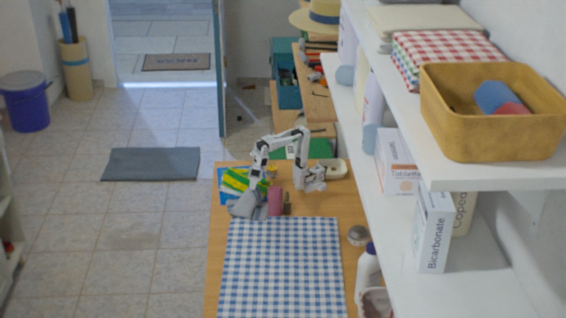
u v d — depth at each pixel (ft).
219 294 5.637
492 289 3.717
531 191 3.403
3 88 13.422
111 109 15.211
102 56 15.856
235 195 6.999
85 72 15.249
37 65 14.221
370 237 6.405
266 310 5.467
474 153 2.923
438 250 3.723
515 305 3.605
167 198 11.996
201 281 10.012
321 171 7.081
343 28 6.477
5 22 13.637
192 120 14.793
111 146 13.667
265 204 6.865
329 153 10.696
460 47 3.685
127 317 9.309
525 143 2.905
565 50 3.180
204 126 14.545
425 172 2.923
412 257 3.957
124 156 13.235
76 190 12.173
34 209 11.609
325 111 8.009
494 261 3.938
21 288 9.798
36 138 13.911
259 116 15.036
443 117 2.913
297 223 6.562
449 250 4.023
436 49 3.657
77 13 15.218
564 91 3.199
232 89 16.340
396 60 3.959
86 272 10.147
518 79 3.379
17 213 9.804
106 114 14.978
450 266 3.889
